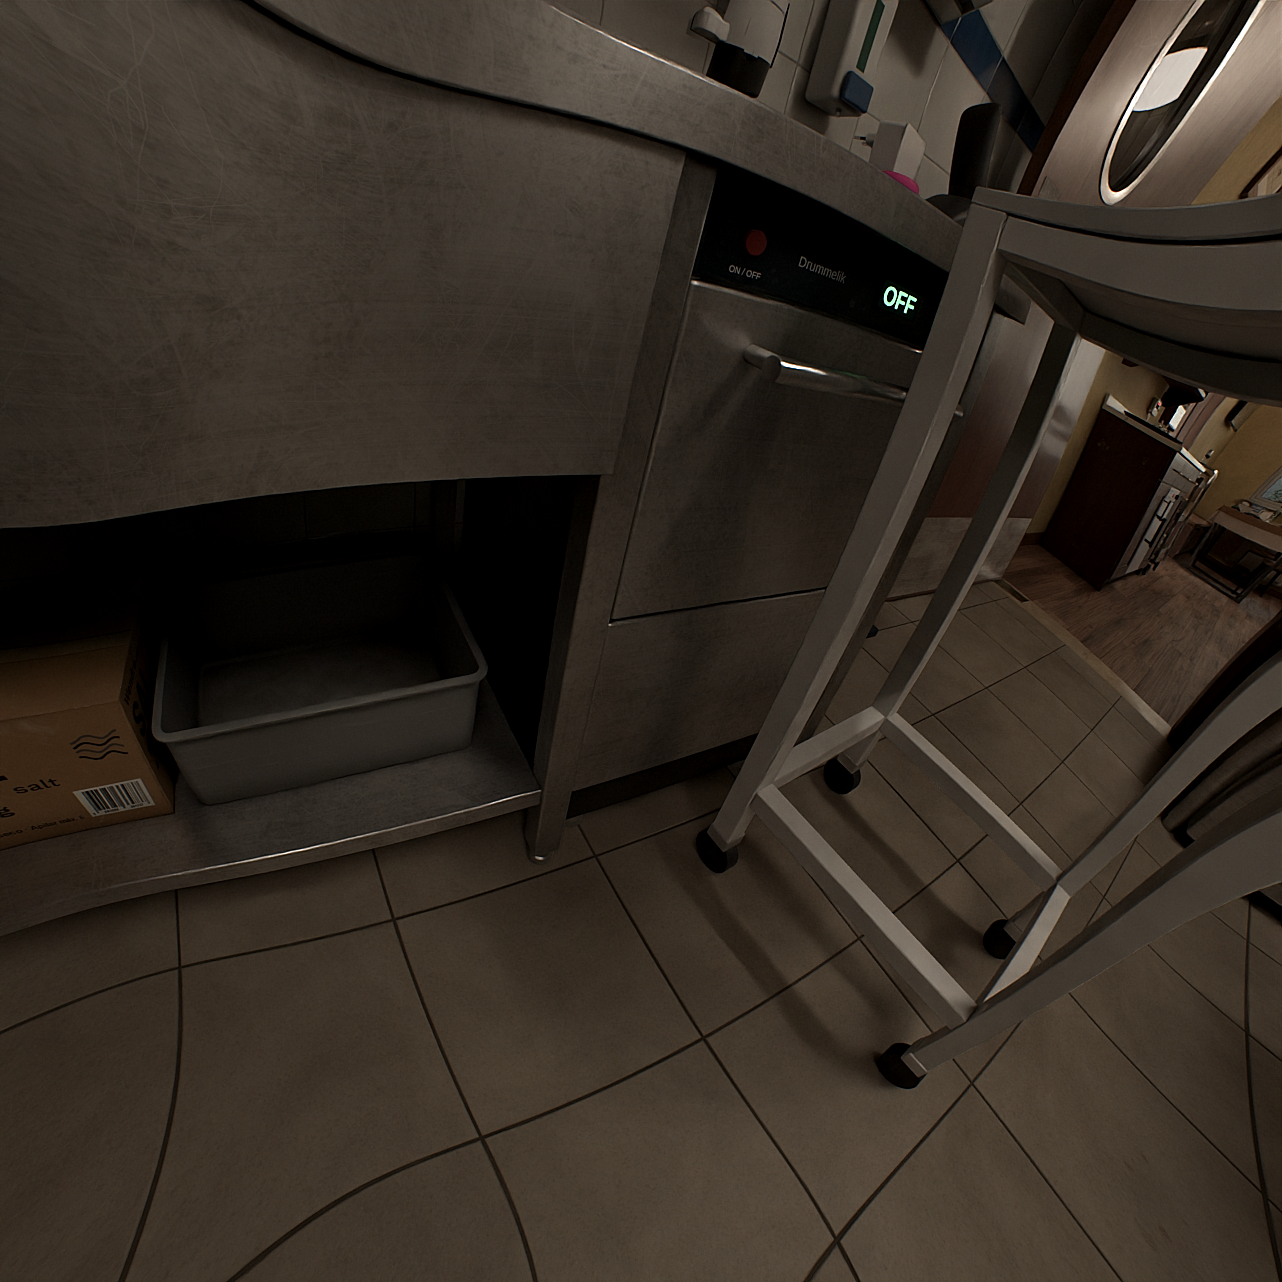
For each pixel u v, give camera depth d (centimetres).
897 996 72.1
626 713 69.3
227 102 18.1
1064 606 216.3
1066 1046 65.7
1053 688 155.7
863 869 90.6
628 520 49.3
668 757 81.1
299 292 24.8
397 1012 57.8
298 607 72.8
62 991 46.5
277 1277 36.6
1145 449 214.5
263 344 25.4
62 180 17.5
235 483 29.1
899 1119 56.3
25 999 45.6
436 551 102.7
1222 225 24.5
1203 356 43.2
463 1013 60.1
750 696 82.2
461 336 31.4
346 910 66.2
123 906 54.3
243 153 19.2
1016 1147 54.2
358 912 66.6
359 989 58.5
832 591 57.1
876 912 60.9
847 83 73.8
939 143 99.6
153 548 77.6
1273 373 40.1
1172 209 25.7
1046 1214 49.8
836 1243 44.9
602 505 46.9
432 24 19.1
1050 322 126.8
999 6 86.6
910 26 80.6
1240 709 46.1
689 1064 60.8
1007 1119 56.7
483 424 35.8
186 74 17.4
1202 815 104.3
